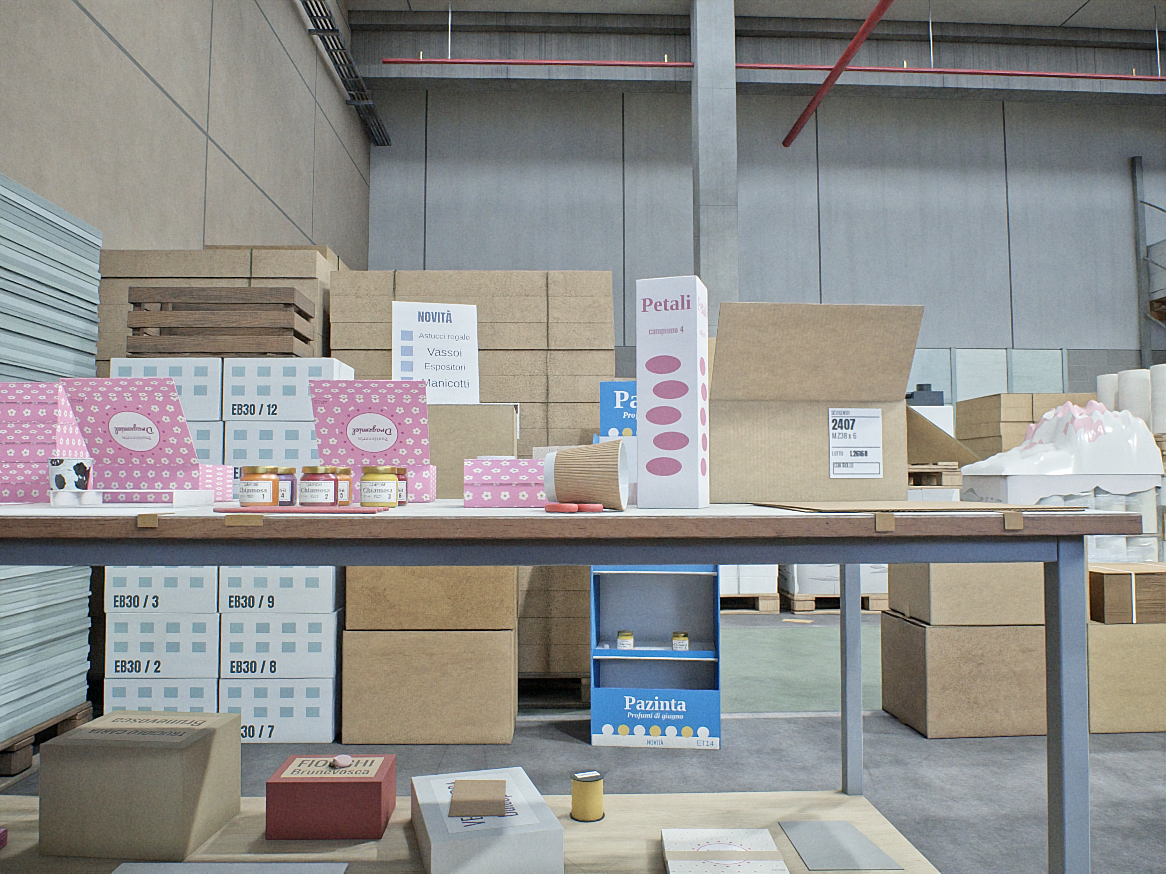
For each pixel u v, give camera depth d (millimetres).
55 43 3772
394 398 1630
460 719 2958
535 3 9272
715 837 1693
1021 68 9738
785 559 1144
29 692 2612
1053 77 9745
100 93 4172
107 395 1581
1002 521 1105
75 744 1651
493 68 9433
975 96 9823
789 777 2615
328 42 8545
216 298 3040
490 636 2975
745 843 1663
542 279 3539
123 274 3461
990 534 1104
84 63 4019
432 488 1779
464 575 2988
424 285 3529
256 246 5417
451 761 2774
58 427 1660
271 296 3050
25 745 2570
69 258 2857
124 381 1564
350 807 1740
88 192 4076
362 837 1737
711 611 3260
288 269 3491
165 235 4921
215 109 5646
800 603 5817
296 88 7473
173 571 2978
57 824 1639
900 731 3087
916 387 8192
